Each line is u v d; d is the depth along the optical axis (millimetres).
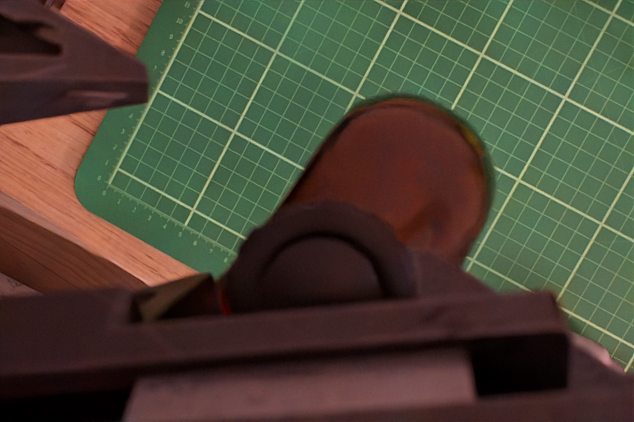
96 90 166
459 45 432
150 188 454
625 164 427
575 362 120
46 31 156
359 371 94
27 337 105
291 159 445
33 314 109
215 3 445
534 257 434
